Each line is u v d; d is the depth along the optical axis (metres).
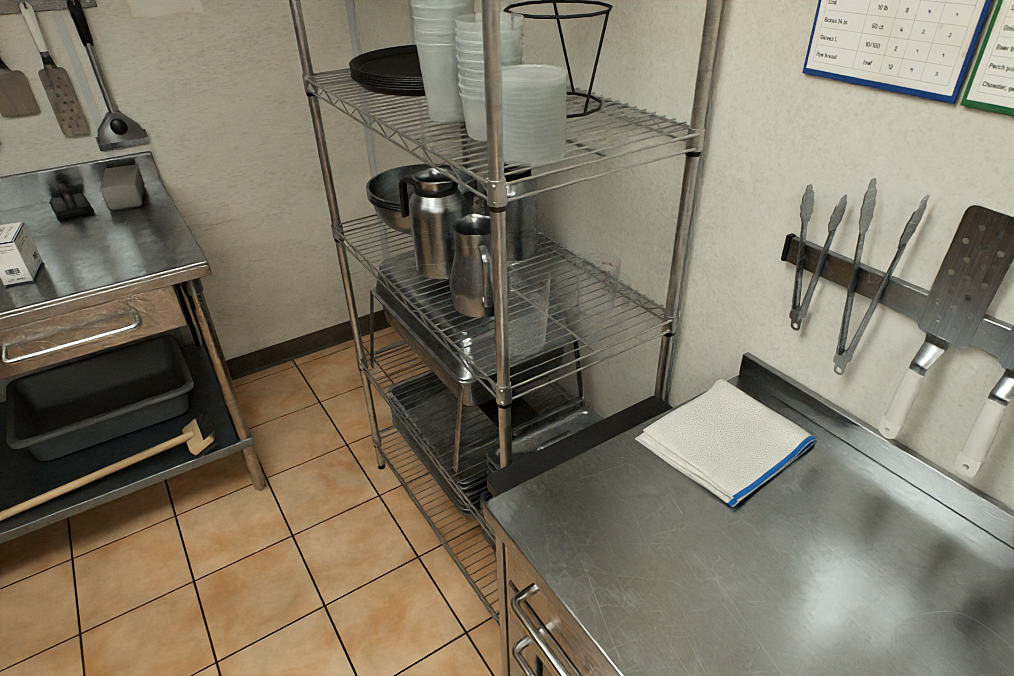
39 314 1.629
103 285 1.685
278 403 2.704
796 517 1.018
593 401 1.869
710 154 1.224
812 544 0.976
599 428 1.354
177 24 2.148
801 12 0.992
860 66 0.936
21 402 2.210
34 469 2.073
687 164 1.222
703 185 1.263
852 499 1.046
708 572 0.941
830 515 1.020
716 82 1.161
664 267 1.432
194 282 1.828
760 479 1.073
